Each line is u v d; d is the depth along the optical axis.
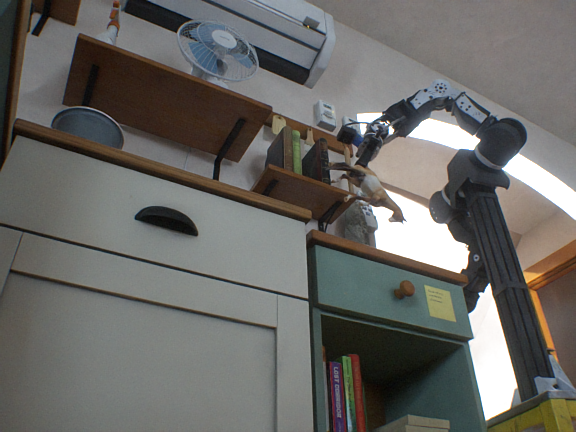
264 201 0.898
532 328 1.111
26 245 0.653
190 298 0.731
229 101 1.300
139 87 1.255
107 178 0.776
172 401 0.642
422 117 1.309
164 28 1.719
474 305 1.405
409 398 1.170
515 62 2.613
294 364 0.754
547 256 3.658
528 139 2.784
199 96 1.284
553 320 4.378
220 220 0.840
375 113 2.091
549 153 2.832
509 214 3.732
